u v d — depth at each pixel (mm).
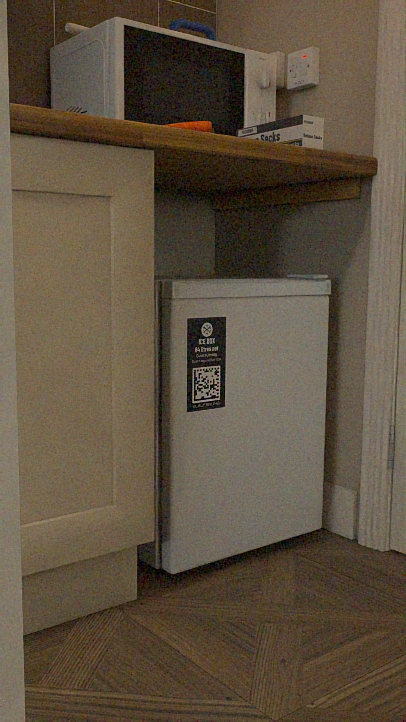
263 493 1625
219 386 1511
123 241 1261
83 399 1255
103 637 1296
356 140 1682
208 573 1568
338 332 1769
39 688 1139
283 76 1846
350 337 1740
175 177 1693
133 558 1429
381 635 1312
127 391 1300
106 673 1182
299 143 1498
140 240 1282
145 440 1336
